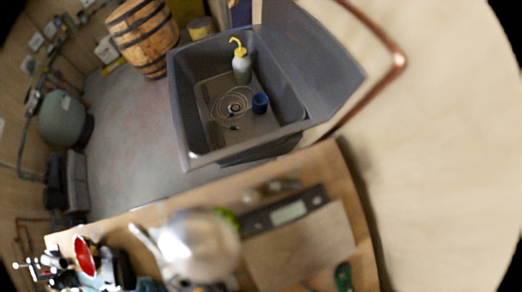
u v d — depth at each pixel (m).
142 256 0.254
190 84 0.598
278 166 0.310
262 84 0.613
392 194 0.231
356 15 0.139
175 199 0.291
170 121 1.314
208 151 0.547
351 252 0.244
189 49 0.464
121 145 1.257
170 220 0.170
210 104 0.608
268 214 0.273
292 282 0.232
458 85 0.062
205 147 0.526
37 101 0.425
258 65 0.570
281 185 0.278
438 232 0.117
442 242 0.104
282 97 0.483
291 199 0.280
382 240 0.274
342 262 0.258
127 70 1.523
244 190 0.298
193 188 1.173
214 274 0.152
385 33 0.132
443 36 0.052
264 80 0.574
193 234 0.158
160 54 1.142
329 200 0.277
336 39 0.227
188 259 0.141
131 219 0.275
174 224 0.166
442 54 0.067
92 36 1.079
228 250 0.160
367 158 0.286
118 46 0.855
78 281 0.179
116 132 1.293
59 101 0.698
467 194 0.070
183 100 0.444
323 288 0.243
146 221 0.276
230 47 0.528
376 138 0.244
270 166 0.309
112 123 1.322
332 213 0.265
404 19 0.090
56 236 0.221
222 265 0.155
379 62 0.171
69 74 1.128
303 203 0.277
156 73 1.338
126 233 0.265
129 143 1.262
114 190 1.143
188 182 1.183
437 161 0.123
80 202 0.943
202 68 0.573
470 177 0.066
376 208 0.288
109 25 0.619
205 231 0.163
